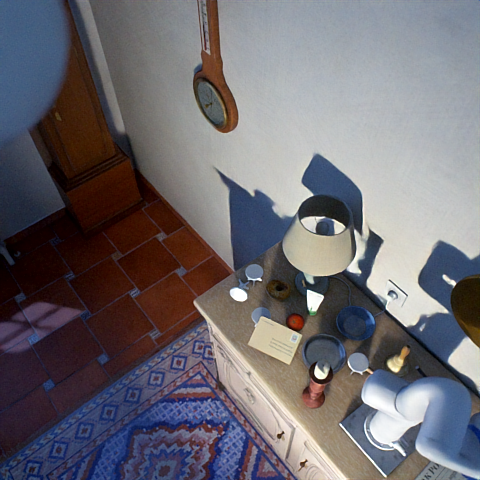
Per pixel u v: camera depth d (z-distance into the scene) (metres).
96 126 2.809
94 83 2.908
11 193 3.043
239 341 1.779
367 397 1.264
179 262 3.185
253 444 2.516
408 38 1.120
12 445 2.561
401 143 1.314
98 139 2.879
